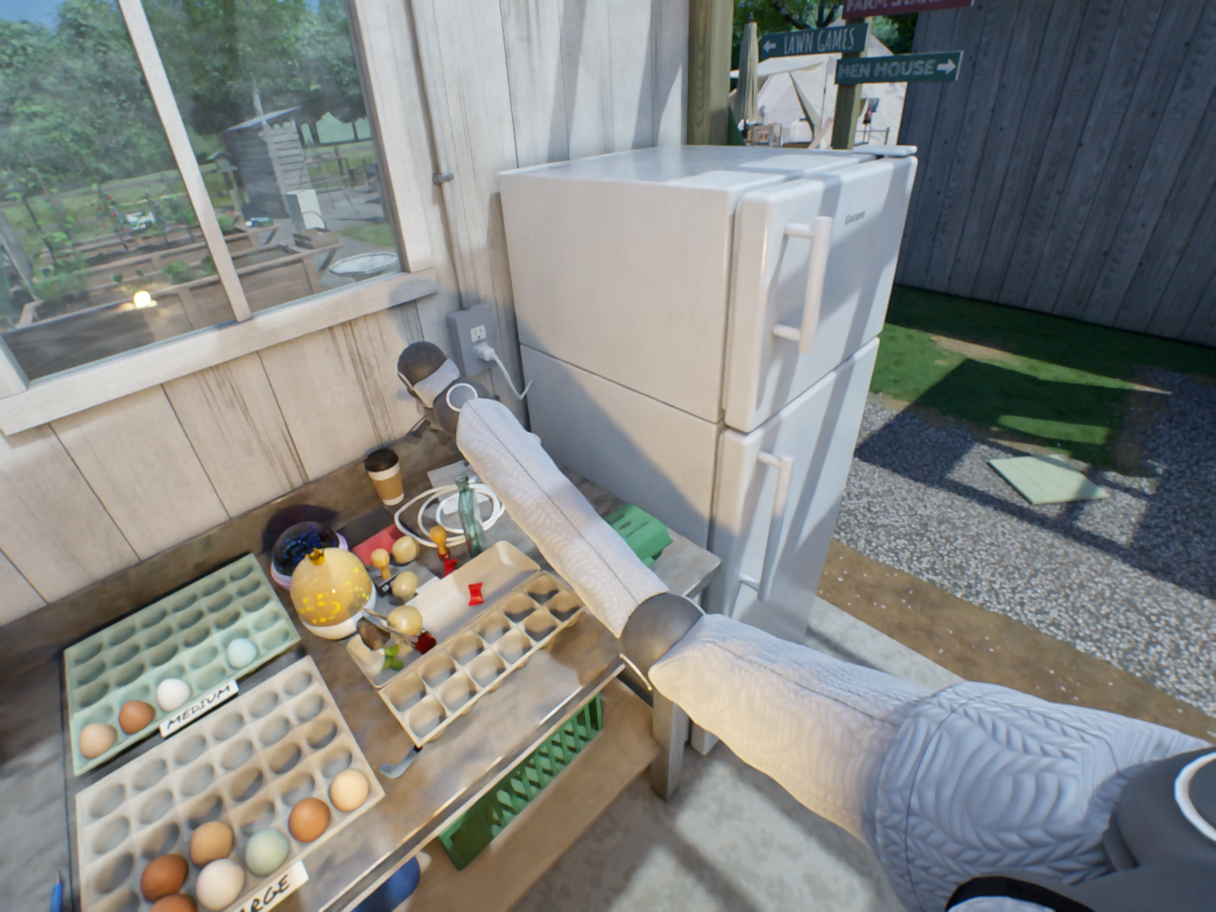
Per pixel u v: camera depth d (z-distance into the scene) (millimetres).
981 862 210
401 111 880
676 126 1360
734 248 739
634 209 826
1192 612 1644
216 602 858
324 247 4000
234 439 894
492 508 1052
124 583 828
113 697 696
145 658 752
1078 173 3385
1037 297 3841
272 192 10447
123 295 3539
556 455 1311
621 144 1257
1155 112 3000
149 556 858
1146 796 177
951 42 3609
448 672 742
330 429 1011
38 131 28223
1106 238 3410
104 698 695
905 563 1954
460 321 1078
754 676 420
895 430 2702
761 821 1274
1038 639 1628
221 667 743
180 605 859
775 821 1271
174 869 505
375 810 592
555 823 1073
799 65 9230
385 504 1082
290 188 10422
